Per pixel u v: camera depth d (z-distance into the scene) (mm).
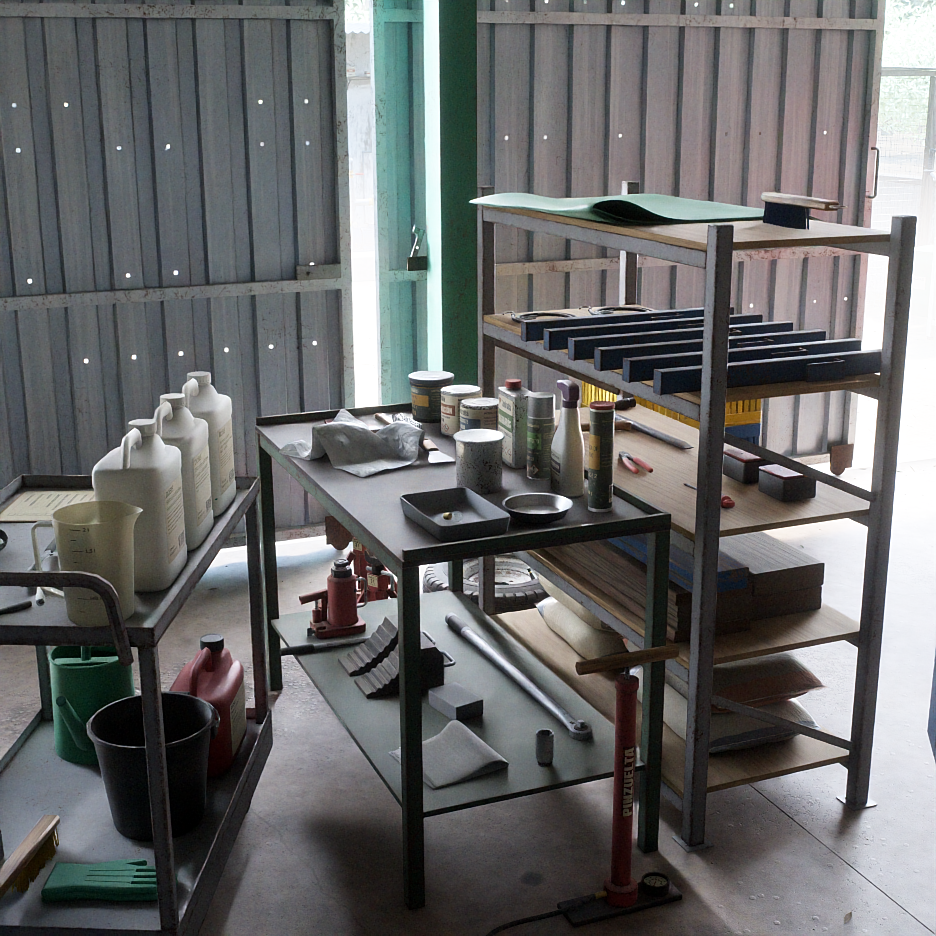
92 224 4456
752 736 3213
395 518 2874
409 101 4852
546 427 3113
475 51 4556
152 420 2518
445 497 2944
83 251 4443
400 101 4843
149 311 4599
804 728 3116
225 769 2969
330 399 4929
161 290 4533
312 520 4995
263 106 4549
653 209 3433
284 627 3749
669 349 3126
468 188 4670
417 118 4858
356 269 12015
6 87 4228
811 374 2920
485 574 4052
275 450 3501
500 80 4941
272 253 4688
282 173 4655
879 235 2877
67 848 2692
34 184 4332
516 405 3202
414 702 2701
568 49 5038
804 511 3037
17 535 2776
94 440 4613
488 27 4898
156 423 2604
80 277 4460
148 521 2414
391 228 4924
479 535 2736
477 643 3576
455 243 4702
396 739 3100
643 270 5368
